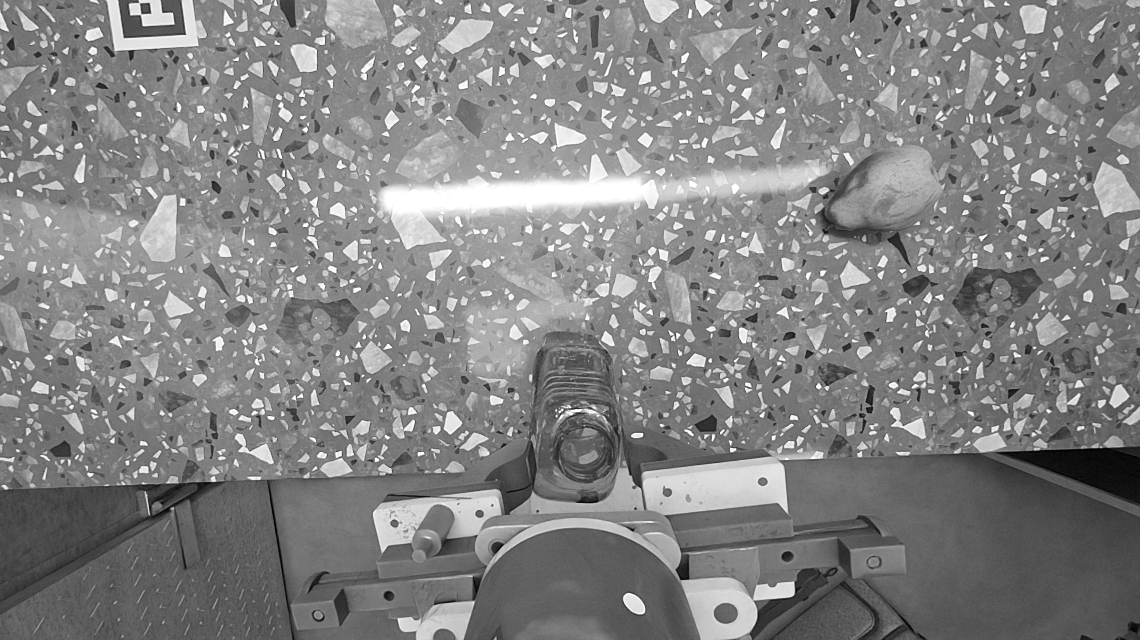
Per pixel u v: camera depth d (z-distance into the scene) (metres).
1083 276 0.406
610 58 0.389
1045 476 0.935
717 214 0.403
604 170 0.400
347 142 0.399
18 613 0.679
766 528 0.112
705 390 0.422
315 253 0.411
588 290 0.413
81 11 0.389
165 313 0.419
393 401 0.427
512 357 0.421
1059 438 0.424
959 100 0.390
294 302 0.417
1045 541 1.269
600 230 0.406
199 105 0.397
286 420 0.430
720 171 0.399
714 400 0.423
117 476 0.439
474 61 0.390
